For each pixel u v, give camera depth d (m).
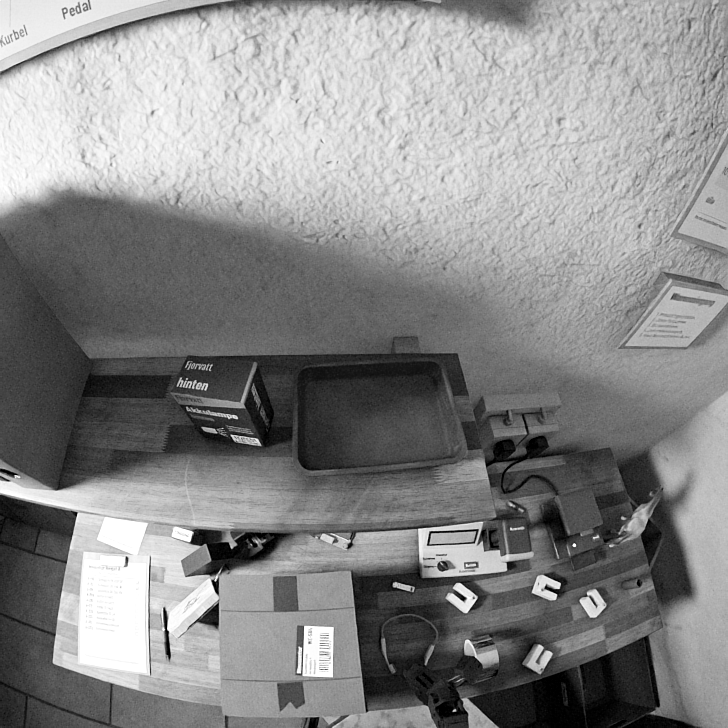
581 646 0.608
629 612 0.647
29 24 0.123
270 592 0.567
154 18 0.173
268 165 0.307
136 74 0.209
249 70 0.229
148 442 0.397
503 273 0.437
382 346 0.552
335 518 0.360
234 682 0.448
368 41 0.219
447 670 0.600
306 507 0.366
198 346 0.521
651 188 0.318
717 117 0.224
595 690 0.996
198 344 0.517
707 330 0.557
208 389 0.326
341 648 0.509
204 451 0.398
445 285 0.452
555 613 0.672
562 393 0.723
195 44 0.200
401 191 0.342
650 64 0.201
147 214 0.330
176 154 0.281
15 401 0.288
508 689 1.074
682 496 0.998
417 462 0.376
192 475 0.377
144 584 0.667
